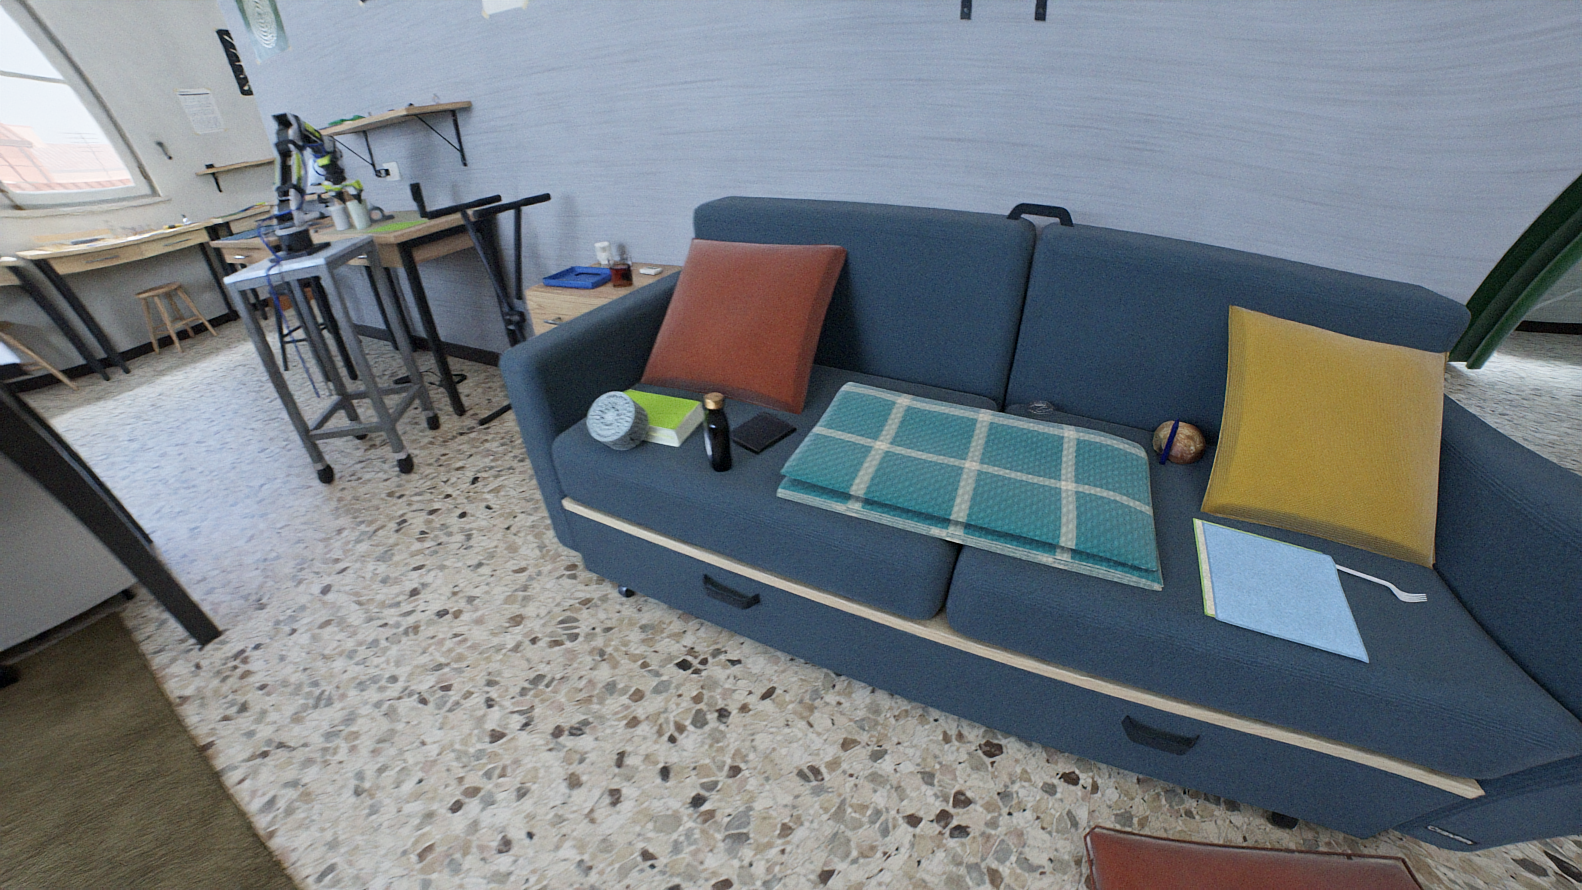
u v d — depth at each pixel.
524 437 1.160
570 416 1.158
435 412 1.977
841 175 1.357
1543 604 0.545
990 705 0.897
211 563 1.366
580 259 1.908
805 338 1.148
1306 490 0.739
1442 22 0.699
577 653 1.156
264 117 2.404
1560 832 0.552
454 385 2.018
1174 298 0.939
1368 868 0.617
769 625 1.064
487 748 0.961
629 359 1.289
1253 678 0.626
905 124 1.222
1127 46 0.931
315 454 1.643
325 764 0.901
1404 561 0.691
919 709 1.025
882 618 0.905
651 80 1.434
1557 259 1.921
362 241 1.534
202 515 1.562
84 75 2.604
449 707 1.032
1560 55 0.675
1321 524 0.738
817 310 1.167
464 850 0.796
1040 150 1.121
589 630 1.209
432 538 1.476
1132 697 0.747
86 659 1.045
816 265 1.169
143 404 2.383
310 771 0.884
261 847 0.745
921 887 0.753
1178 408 1.035
